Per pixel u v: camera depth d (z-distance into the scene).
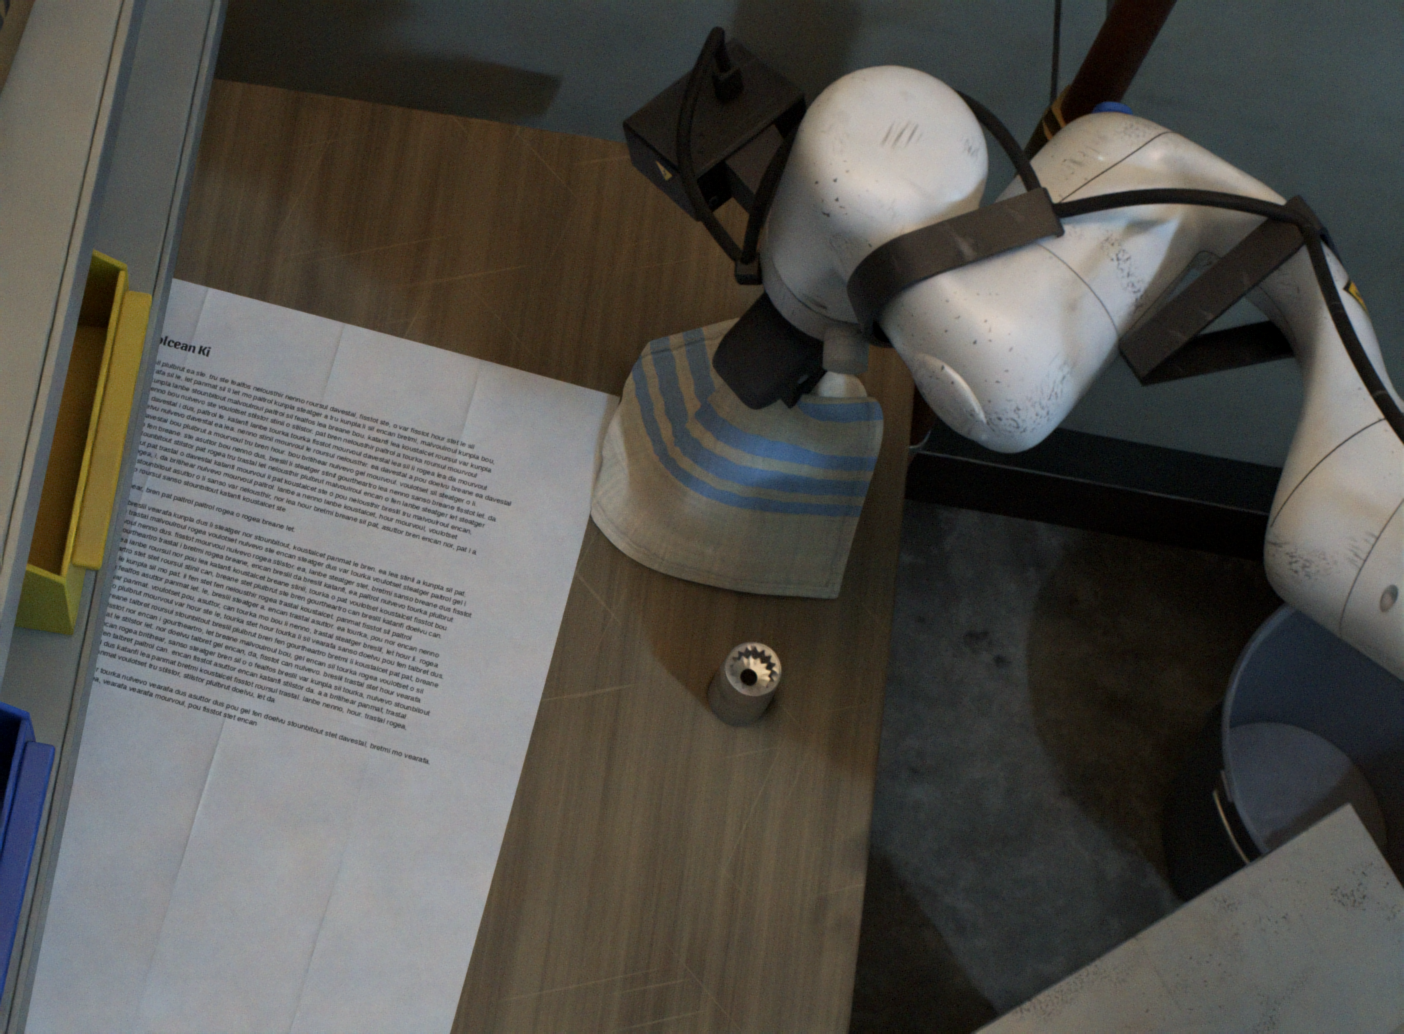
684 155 1.150
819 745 1.394
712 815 1.384
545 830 1.382
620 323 1.465
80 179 0.916
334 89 1.901
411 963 1.363
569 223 1.484
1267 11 1.588
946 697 2.319
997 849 2.279
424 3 1.774
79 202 0.913
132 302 1.132
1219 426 2.129
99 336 1.189
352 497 1.437
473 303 1.470
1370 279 1.861
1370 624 0.939
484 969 1.362
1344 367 0.953
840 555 1.402
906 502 2.373
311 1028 1.354
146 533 1.432
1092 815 2.287
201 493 1.438
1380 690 2.198
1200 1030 1.492
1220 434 2.142
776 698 1.402
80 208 0.912
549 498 1.435
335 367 1.459
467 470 1.441
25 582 1.098
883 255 1.027
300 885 1.375
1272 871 1.519
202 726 1.400
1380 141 1.693
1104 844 2.279
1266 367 2.019
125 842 1.383
